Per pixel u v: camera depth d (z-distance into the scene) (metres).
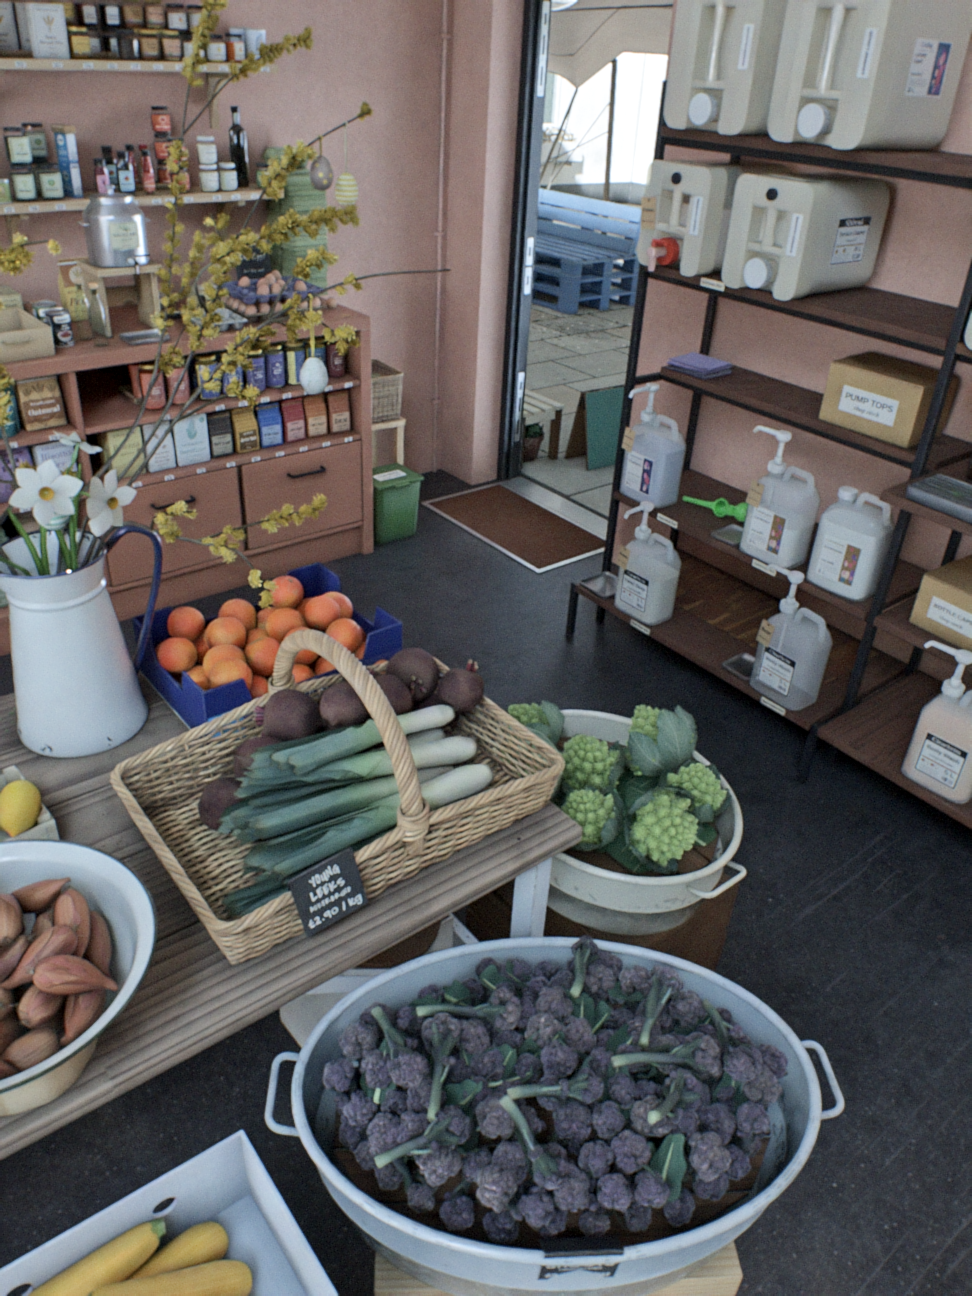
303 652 1.744
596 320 7.611
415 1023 1.345
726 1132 1.234
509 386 4.427
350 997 1.402
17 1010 1.077
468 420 4.485
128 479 3.206
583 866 1.724
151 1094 1.891
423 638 3.410
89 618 1.538
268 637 1.740
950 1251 1.696
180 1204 1.192
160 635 1.815
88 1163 1.765
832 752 2.879
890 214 2.651
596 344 6.973
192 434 3.296
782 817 2.687
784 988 2.186
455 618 3.539
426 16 3.703
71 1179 1.737
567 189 13.186
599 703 3.120
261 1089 1.914
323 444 3.589
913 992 2.190
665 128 2.683
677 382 3.130
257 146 3.528
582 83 10.325
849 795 2.782
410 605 3.605
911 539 2.897
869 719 2.749
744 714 3.105
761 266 2.506
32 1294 1.076
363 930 1.327
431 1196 1.220
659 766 1.921
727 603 3.292
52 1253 1.084
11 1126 1.059
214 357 3.233
